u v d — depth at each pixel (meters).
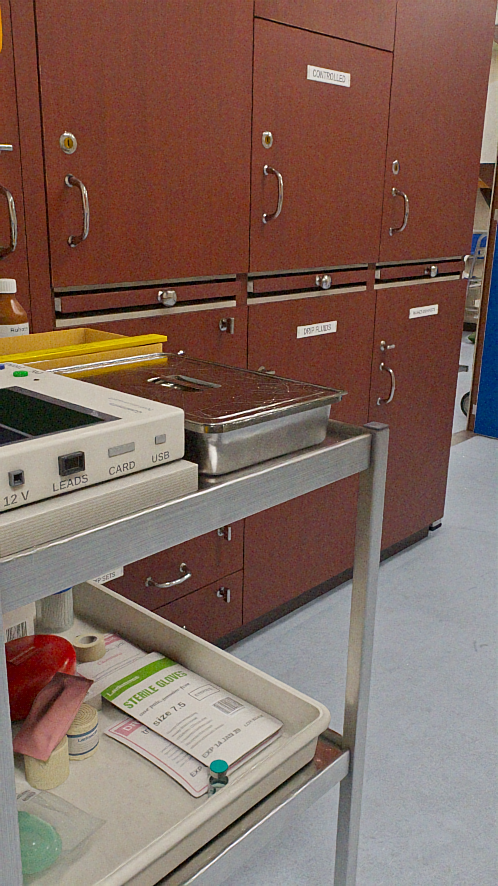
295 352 1.831
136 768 0.989
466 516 2.825
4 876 0.619
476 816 1.451
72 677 1.003
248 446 0.792
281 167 1.661
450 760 1.593
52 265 1.307
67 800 0.935
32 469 0.615
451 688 1.827
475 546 2.581
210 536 1.752
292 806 0.940
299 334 1.825
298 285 1.793
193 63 1.432
